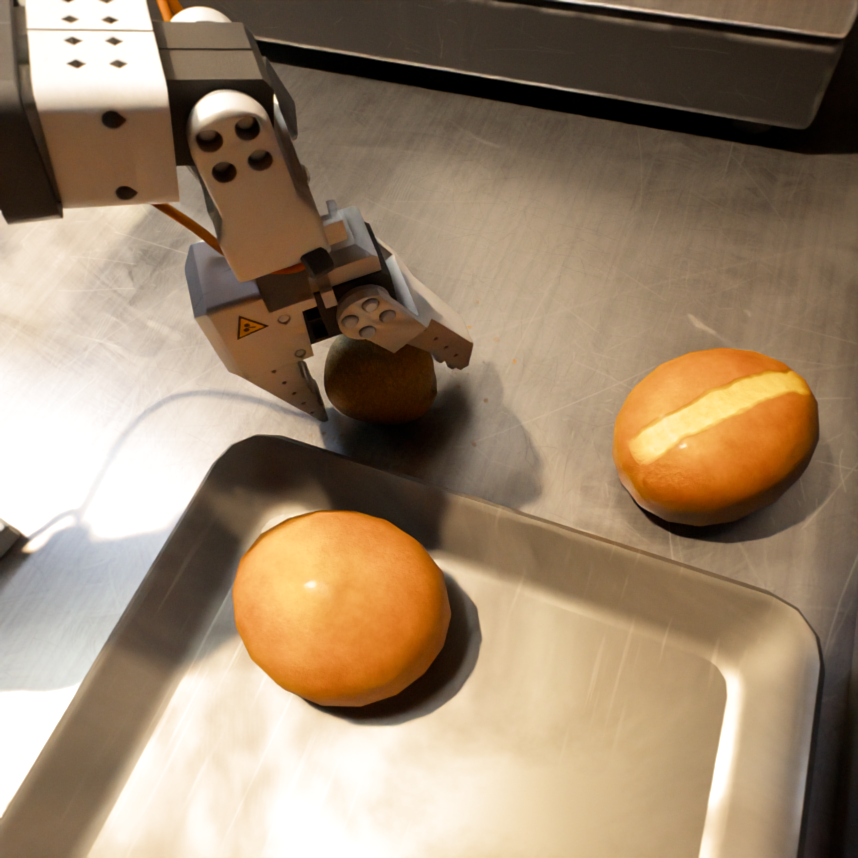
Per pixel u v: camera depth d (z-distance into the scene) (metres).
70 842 0.254
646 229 0.390
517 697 0.270
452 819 0.251
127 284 0.398
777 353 0.342
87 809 0.259
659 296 0.365
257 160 0.196
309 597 0.247
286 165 0.199
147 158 0.181
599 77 0.414
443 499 0.290
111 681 0.267
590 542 0.275
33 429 0.352
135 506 0.326
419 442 0.332
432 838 0.248
